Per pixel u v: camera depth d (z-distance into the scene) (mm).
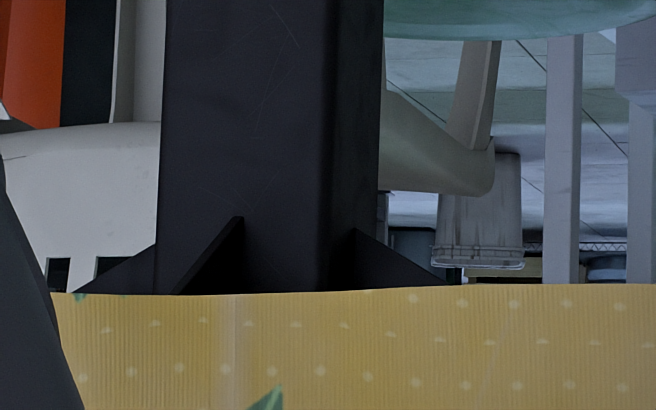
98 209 1739
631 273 2754
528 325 287
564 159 2433
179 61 663
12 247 144
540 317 286
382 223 4773
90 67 3008
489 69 2020
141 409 308
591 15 1197
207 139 656
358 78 674
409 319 293
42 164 1779
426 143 1842
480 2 1181
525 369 288
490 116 2033
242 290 645
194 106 660
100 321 308
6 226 146
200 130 658
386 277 662
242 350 303
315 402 300
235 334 304
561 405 287
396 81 3779
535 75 3669
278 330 301
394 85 3829
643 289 279
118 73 2185
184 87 662
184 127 660
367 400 297
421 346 293
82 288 696
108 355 309
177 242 655
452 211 4596
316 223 641
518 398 289
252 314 303
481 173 2011
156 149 1737
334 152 647
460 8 1198
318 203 642
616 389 284
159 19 2225
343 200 657
